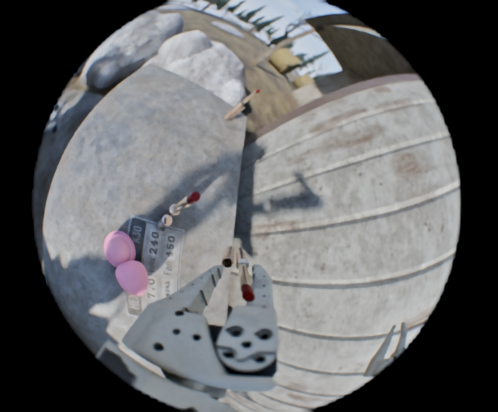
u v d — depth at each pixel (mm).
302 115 715
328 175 523
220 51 696
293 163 685
